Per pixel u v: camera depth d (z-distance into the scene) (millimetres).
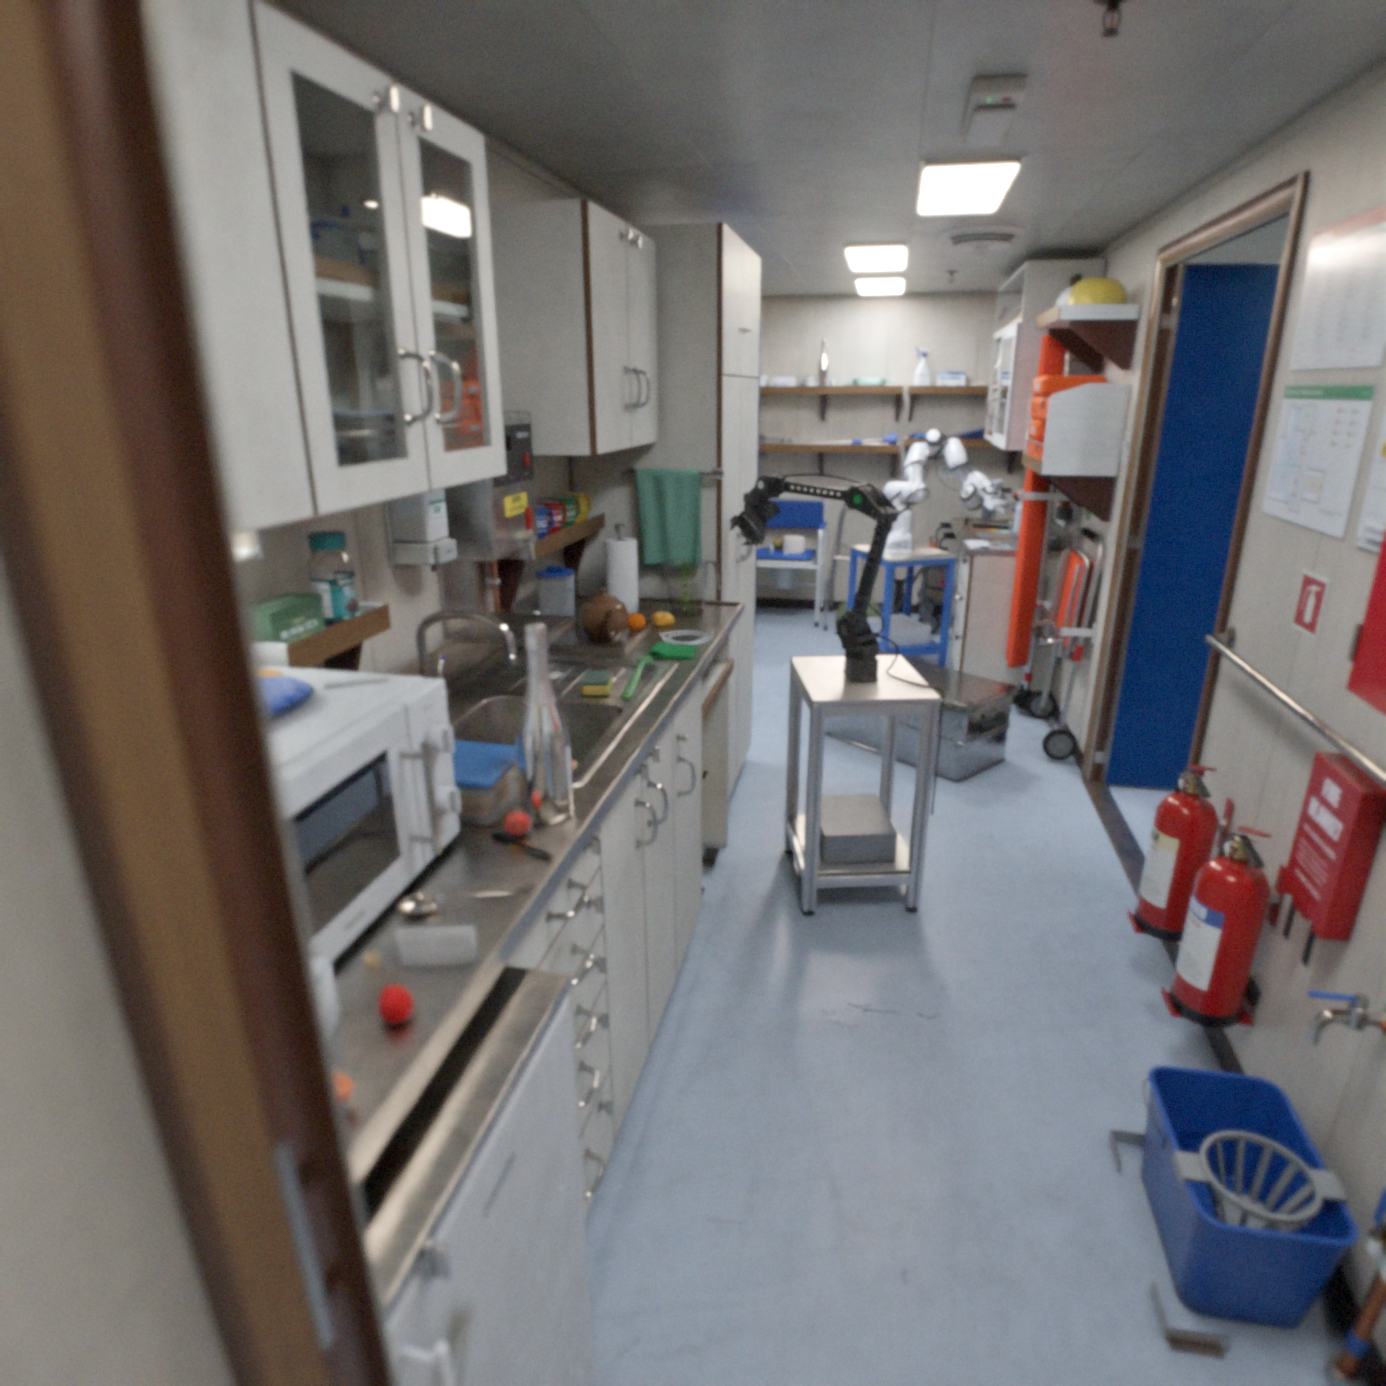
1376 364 1615
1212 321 2997
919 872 2707
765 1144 1908
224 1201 485
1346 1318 1473
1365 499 1625
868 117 2054
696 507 2758
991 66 1718
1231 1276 1465
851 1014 2310
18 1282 410
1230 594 2256
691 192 2840
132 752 398
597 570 2979
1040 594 4234
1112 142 2239
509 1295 1006
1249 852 1812
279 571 1527
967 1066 2124
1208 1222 1442
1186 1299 1529
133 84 356
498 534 2012
